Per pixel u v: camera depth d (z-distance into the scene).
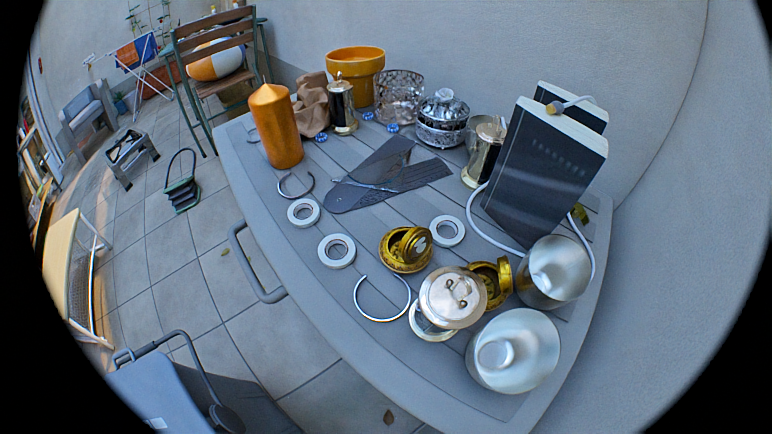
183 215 0.792
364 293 0.222
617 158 0.342
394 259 0.238
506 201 0.274
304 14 0.909
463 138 0.441
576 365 0.150
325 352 0.480
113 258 0.427
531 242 0.253
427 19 0.530
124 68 1.201
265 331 0.497
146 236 0.626
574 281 0.184
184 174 1.010
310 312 0.198
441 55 0.554
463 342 0.177
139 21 1.462
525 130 0.220
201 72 0.816
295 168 0.380
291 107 0.346
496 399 0.113
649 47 0.220
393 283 0.237
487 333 0.175
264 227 0.282
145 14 1.549
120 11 1.147
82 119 0.753
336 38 0.822
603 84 0.318
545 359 0.116
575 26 0.312
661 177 0.226
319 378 0.404
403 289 0.231
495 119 0.412
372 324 0.193
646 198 0.255
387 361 0.161
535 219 0.239
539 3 0.339
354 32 0.737
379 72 0.508
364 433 0.259
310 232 0.282
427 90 0.638
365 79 0.500
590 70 0.327
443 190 0.354
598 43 0.294
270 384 0.345
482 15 0.433
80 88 0.916
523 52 0.411
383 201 0.337
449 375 0.145
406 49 0.622
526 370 0.123
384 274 0.246
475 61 0.498
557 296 0.191
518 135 0.231
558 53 0.360
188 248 0.666
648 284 0.137
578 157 0.175
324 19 0.822
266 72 1.683
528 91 0.441
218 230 0.777
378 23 0.646
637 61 0.249
